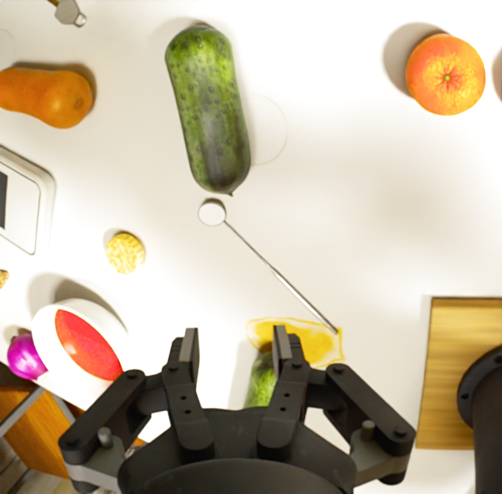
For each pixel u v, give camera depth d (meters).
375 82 0.342
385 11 0.316
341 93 0.355
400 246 0.390
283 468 0.109
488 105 0.317
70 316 0.534
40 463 1.414
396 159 0.361
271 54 0.360
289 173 0.398
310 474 0.111
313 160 0.386
